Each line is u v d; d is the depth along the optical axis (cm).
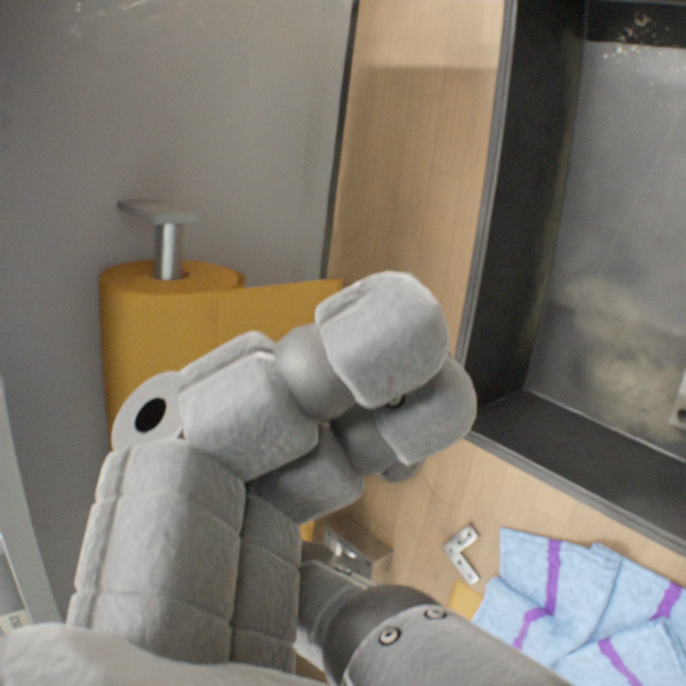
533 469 36.8
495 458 53.6
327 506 9.1
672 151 34.4
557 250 44.3
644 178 36.8
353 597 8.2
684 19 30.3
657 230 36.8
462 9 46.3
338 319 7.4
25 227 40.8
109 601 5.7
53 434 49.3
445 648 6.1
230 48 47.0
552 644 45.2
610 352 41.9
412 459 9.0
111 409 43.1
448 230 53.6
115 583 5.8
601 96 37.9
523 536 51.4
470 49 46.9
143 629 5.3
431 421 8.4
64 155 41.8
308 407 7.5
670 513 30.9
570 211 42.6
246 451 7.5
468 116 48.9
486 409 44.5
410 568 66.2
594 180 40.2
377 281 7.6
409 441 8.6
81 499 53.9
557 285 44.9
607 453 38.6
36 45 35.1
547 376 47.1
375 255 62.3
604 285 41.4
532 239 41.3
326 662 7.5
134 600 5.6
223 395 7.3
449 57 48.9
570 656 44.9
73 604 5.9
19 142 37.7
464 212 51.7
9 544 28.8
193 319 39.7
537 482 49.9
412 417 8.3
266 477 8.5
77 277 45.9
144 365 39.9
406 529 65.6
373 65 56.9
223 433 7.2
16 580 29.9
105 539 6.3
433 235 55.2
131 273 42.5
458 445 57.2
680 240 35.5
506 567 53.6
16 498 28.4
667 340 37.7
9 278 41.4
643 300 38.9
